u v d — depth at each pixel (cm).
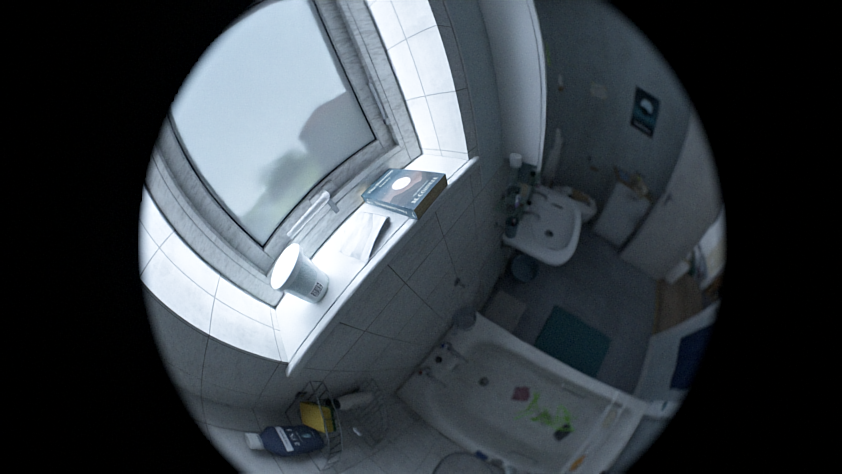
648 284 77.9
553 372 58.5
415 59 22.2
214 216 12.6
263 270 25.4
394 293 37.3
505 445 47.3
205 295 8.4
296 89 16.9
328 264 30.5
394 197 32.1
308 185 29.8
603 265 119.4
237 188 16.4
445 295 62.2
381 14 12.4
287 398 19.0
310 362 23.6
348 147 33.3
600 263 122.0
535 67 22.1
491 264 102.6
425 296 49.8
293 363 18.9
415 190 31.4
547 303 124.9
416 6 10.0
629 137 59.4
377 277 31.1
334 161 32.3
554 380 68.3
